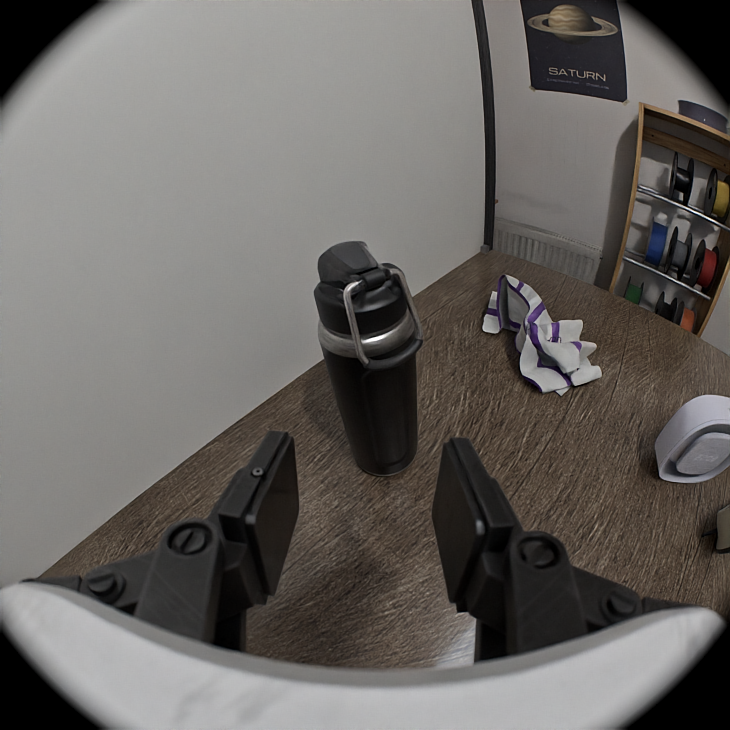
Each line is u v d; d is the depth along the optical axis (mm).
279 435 87
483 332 542
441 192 568
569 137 907
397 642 230
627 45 438
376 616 253
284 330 461
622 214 937
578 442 356
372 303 212
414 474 370
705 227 654
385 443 313
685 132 508
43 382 232
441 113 466
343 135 371
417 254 601
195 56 193
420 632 234
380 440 309
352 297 224
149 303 302
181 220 288
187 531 51
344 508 349
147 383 337
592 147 862
